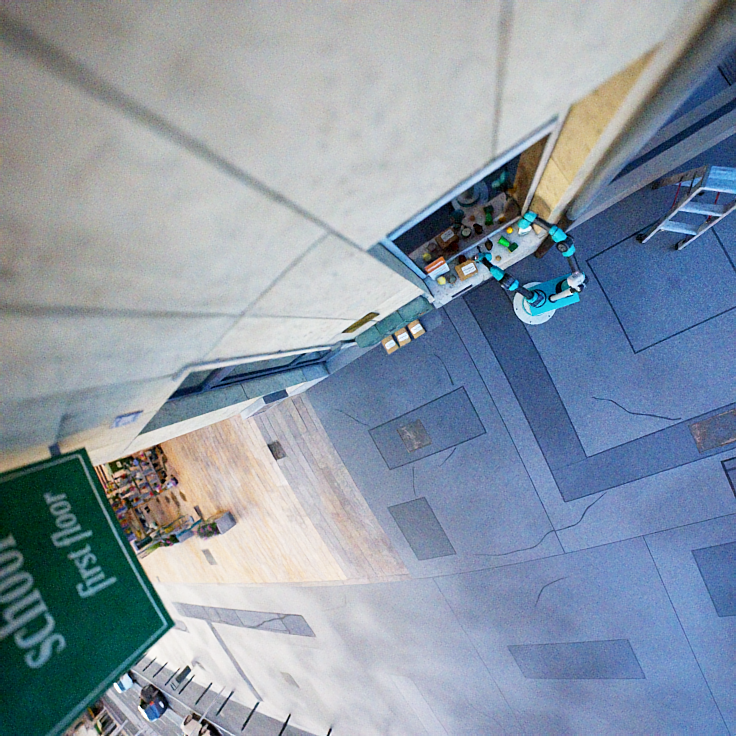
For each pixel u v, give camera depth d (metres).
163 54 0.251
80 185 0.322
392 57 0.380
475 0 0.343
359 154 0.560
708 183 1.699
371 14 0.310
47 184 0.296
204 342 1.030
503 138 0.725
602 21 0.459
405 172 0.696
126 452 1.895
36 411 0.741
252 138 0.405
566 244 1.729
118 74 0.246
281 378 3.319
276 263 0.819
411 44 0.372
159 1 0.214
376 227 0.921
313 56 0.331
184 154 0.369
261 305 1.026
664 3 0.470
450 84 0.476
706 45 0.585
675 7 0.491
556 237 1.749
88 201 0.346
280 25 0.280
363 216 0.816
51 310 0.478
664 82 0.773
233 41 0.273
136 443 1.816
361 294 1.549
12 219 0.305
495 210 2.992
